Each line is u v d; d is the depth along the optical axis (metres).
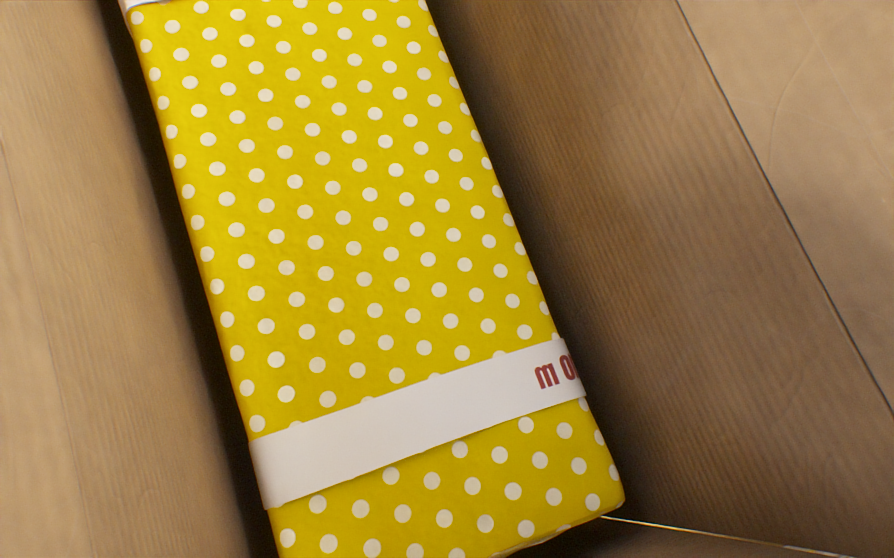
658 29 0.275
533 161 0.436
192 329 0.429
